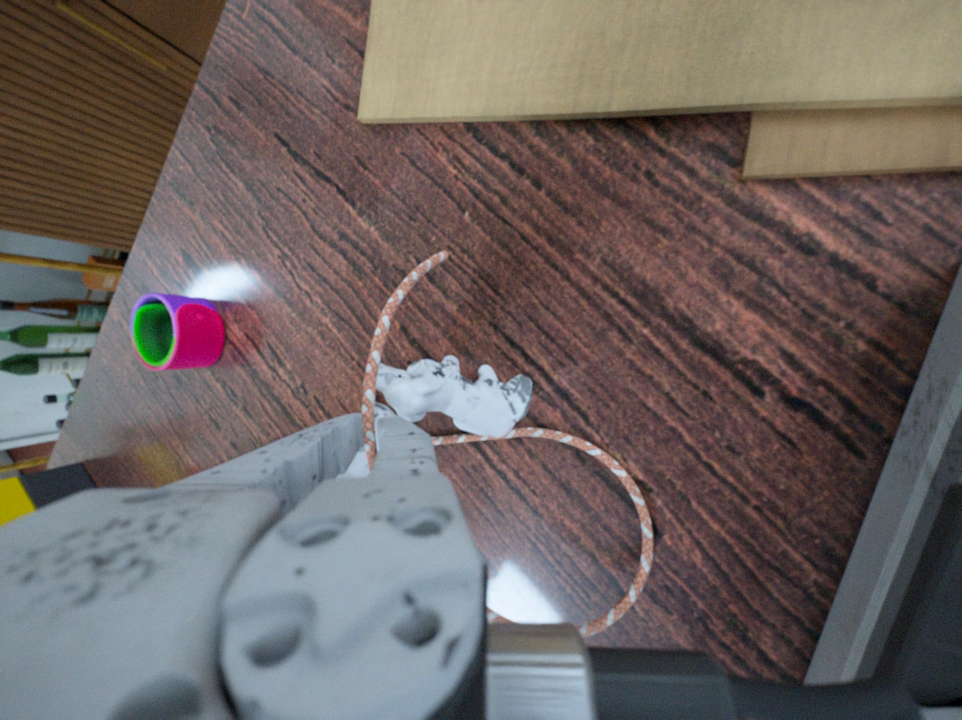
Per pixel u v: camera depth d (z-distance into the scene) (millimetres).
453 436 162
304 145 188
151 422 251
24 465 1046
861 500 114
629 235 134
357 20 172
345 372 186
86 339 1217
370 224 176
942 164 101
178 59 697
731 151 121
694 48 118
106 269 860
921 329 107
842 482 116
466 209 157
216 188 214
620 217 135
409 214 167
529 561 156
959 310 99
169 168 228
